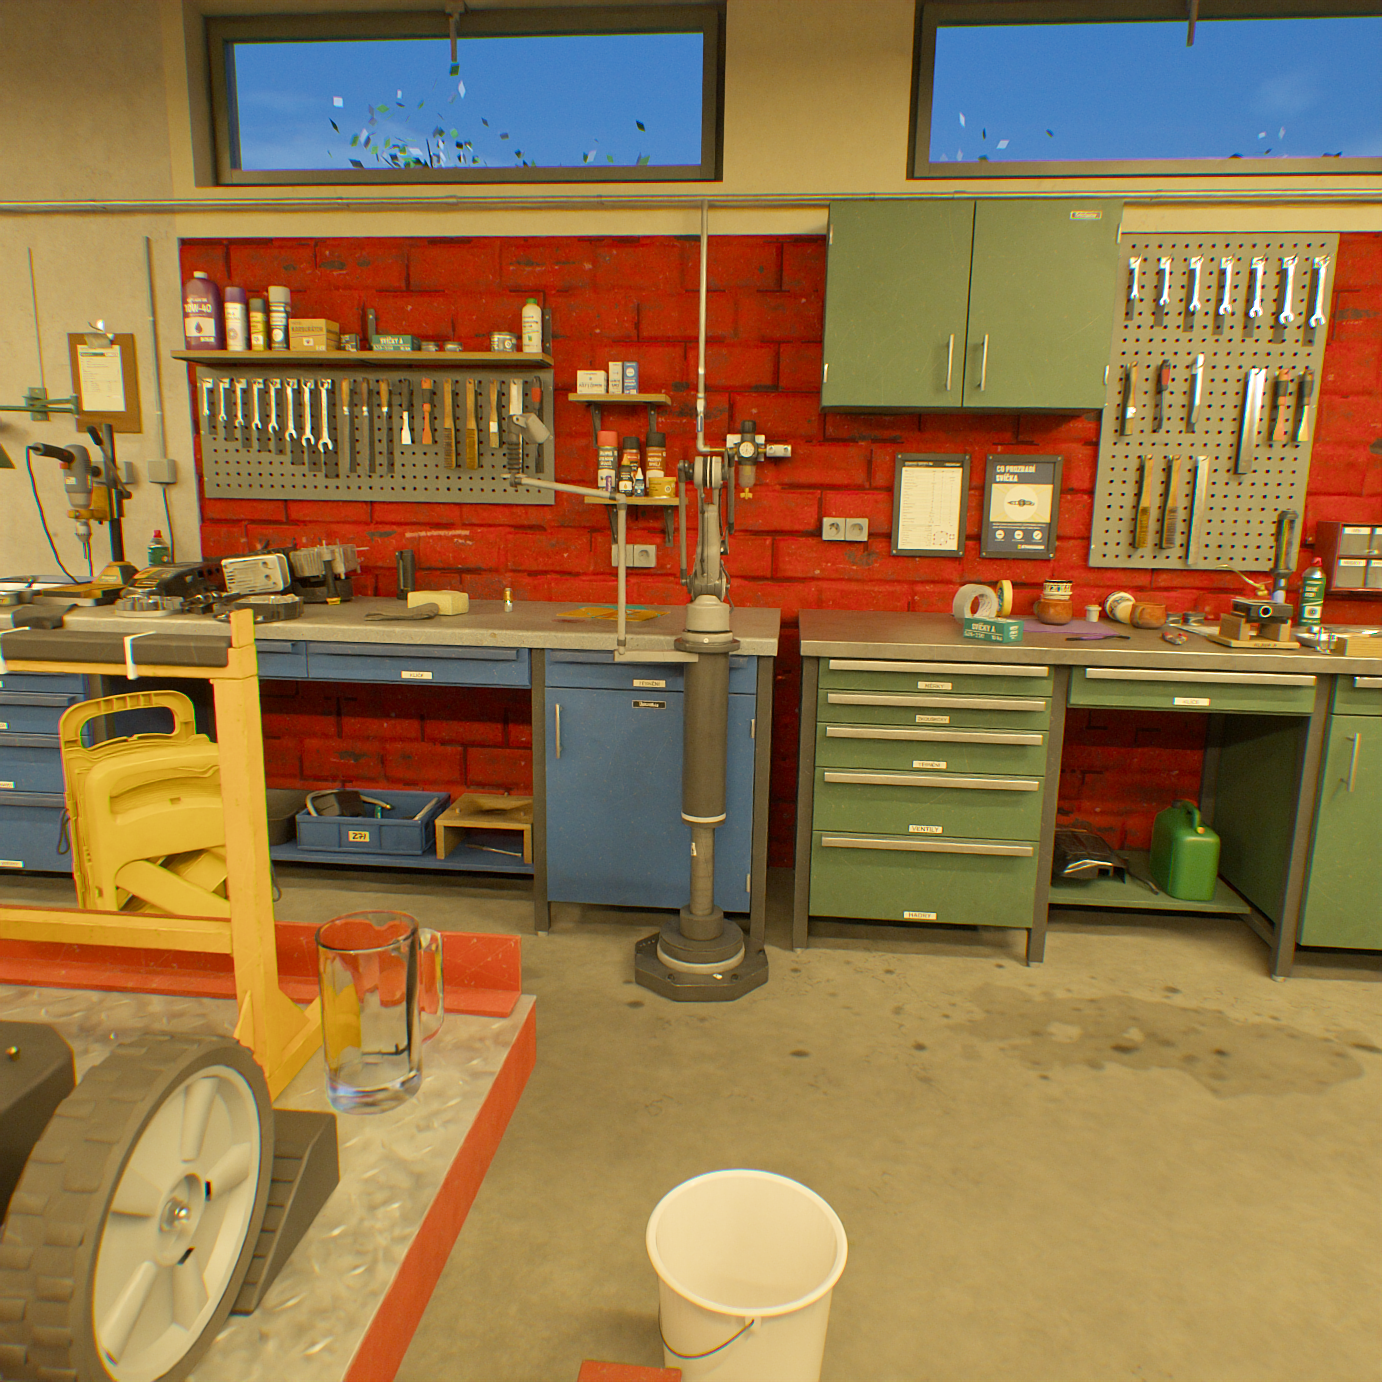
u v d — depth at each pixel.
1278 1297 1.674
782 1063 2.328
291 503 3.454
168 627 2.844
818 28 3.020
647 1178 1.934
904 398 2.943
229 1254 0.653
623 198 3.101
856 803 2.752
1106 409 3.119
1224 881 3.387
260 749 0.831
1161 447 3.124
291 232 3.281
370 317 3.299
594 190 3.166
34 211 3.349
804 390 3.237
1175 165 3.074
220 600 2.969
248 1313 0.651
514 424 2.461
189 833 1.897
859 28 3.009
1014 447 3.199
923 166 3.142
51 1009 1.023
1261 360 3.051
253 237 3.301
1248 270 3.009
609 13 3.149
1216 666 2.558
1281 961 2.740
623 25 3.151
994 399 2.919
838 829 2.771
